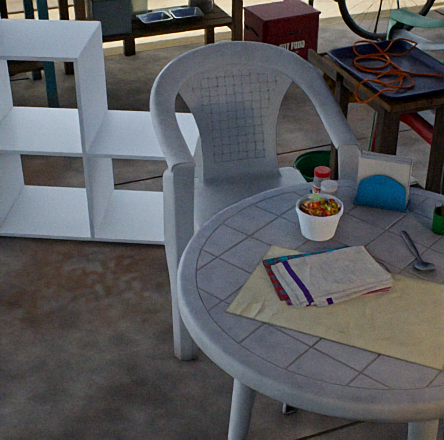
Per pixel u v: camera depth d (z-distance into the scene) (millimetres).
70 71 4549
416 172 3653
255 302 1750
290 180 2763
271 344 1642
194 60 2672
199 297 1767
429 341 1645
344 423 2434
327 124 2547
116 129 3170
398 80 2602
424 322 1693
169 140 2449
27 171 3674
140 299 2921
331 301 1745
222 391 2545
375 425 2426
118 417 2457
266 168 2794
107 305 2894
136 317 2840
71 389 2554
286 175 2791
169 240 2495
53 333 2772
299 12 4573
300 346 1637
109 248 3180
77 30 3042
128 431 2411
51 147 3053
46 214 3342
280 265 1830
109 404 2501
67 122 3222
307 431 2409
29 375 2605
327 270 1813
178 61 2659
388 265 1859
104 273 3048
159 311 2866
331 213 1910
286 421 2442
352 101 2978
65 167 3702
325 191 2003
